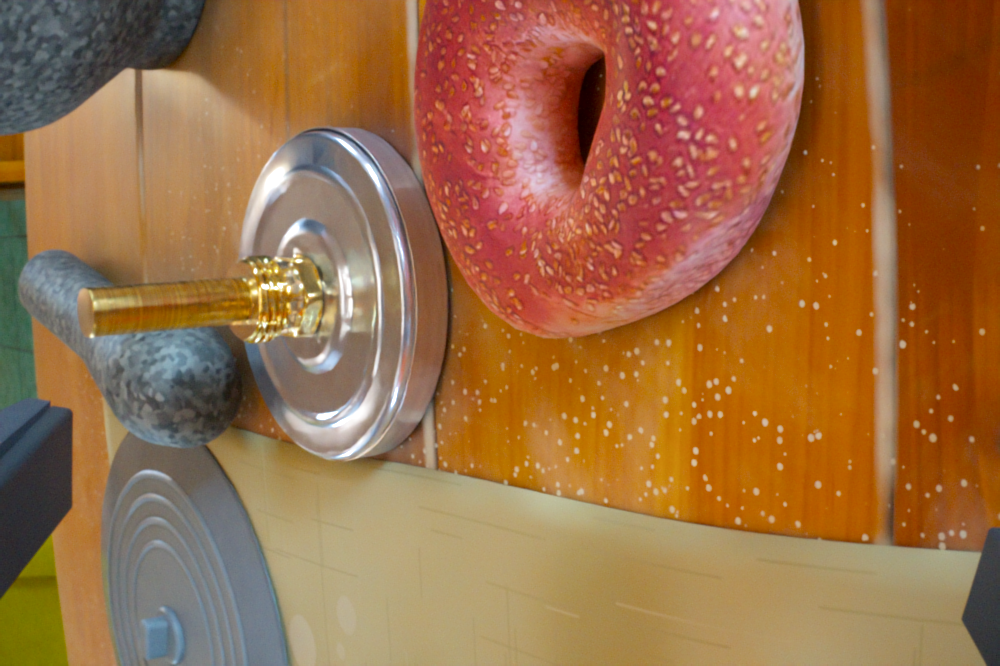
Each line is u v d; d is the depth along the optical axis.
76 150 0.475
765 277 0.222
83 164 0.470
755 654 0.230
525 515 0.278
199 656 0.408
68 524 0.522
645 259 0.216
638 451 0.251
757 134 0.201
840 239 0.209
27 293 0.448
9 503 0.085
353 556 0.336
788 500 0.223
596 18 0.212
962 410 0.193
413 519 0.312
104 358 0.366
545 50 0.233
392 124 0.306
